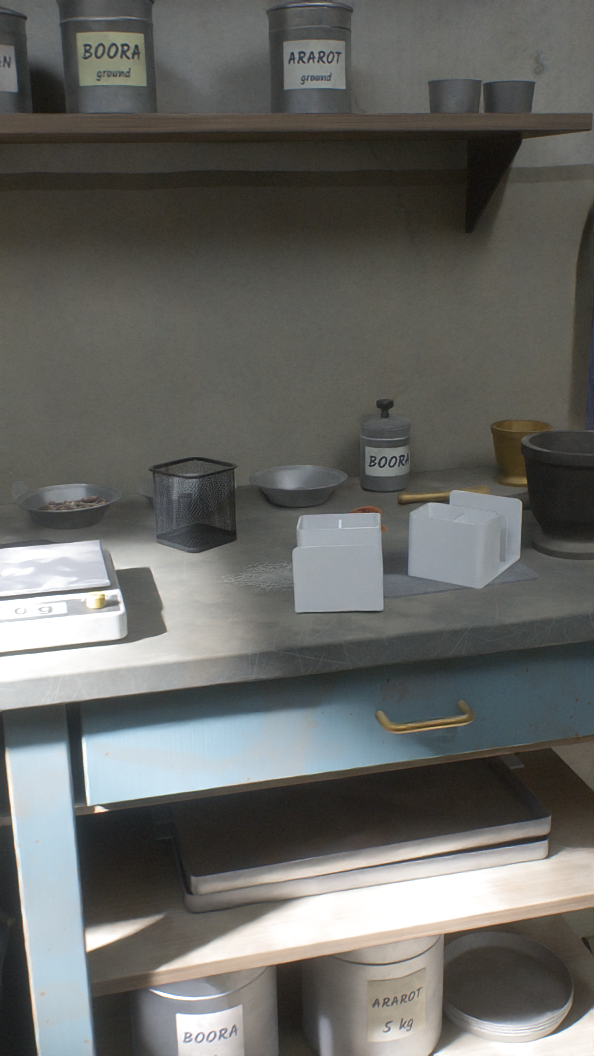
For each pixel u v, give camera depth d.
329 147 1.546
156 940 1.241
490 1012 1.568
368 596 1.124
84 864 1.386
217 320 1.575
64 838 1.088
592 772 1.959
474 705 1.157
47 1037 1.147
